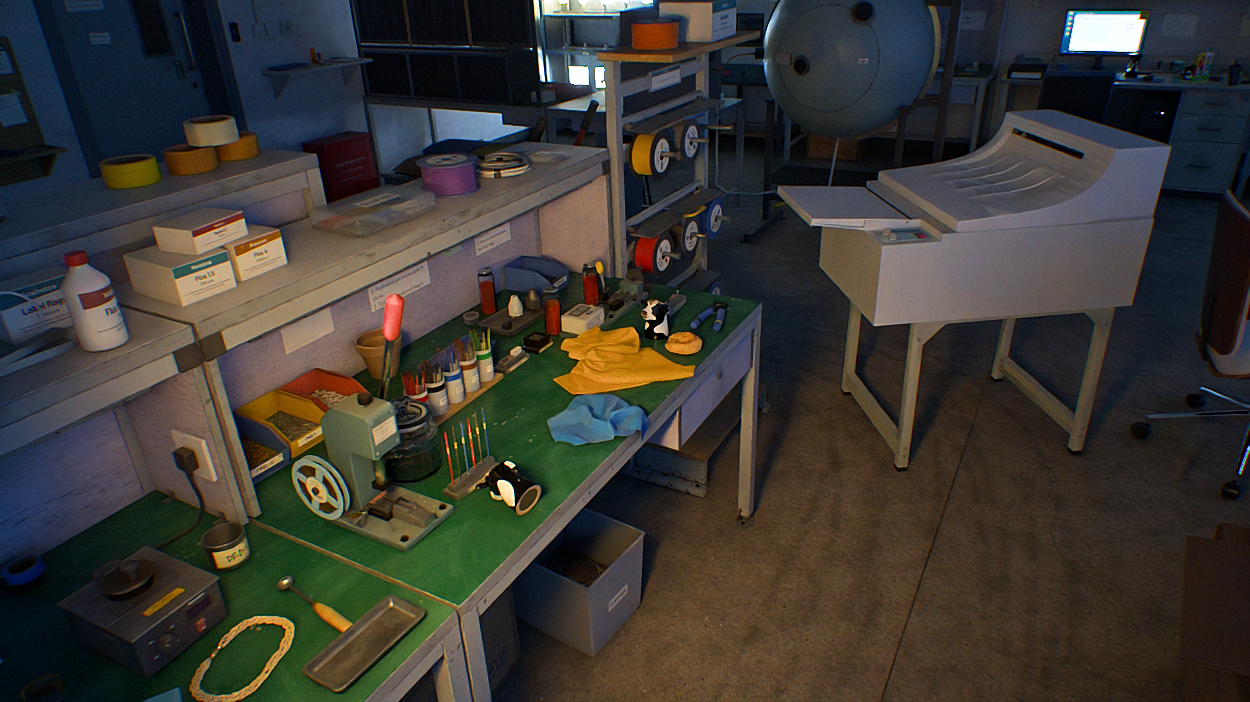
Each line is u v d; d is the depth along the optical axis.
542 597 2.192
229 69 5.197
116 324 1.247
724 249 5.045
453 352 2.100
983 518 2.650
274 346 1.790
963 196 2.718
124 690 1.164
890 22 4.377
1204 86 5.360
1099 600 2.310
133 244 1.590
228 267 1.452
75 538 1.477
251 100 5.382
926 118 6.939
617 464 1.702
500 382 1.955
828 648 2.187
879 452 3.008
